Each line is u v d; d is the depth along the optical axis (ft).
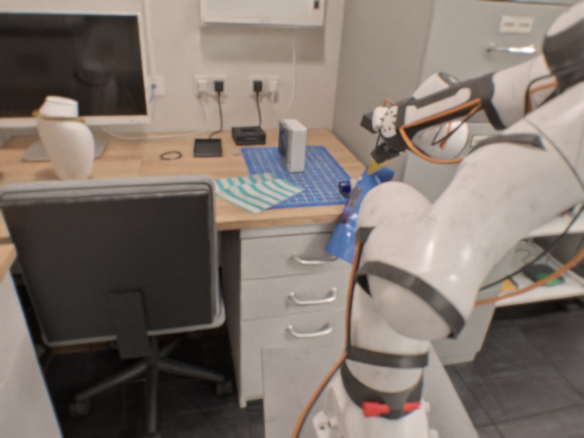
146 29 4.727
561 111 1.463
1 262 2.559
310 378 2.543
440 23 3.370
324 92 5.570
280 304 4.123
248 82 5.293
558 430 4.686
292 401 2.397
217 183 4.062
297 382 2.513
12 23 3.921
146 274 3.231
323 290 4.164
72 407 4.485
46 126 3.542
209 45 4.994
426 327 1.435
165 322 3.537
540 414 4.866
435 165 3.983
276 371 2.576
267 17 4.701
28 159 4.276
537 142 1.455
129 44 4.227
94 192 2.873
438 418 2.343
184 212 3.014
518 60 3.674
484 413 4.844
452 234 1.484
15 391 2.751
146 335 3.478
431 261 1.438
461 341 5.284
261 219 3.524
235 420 4.623
